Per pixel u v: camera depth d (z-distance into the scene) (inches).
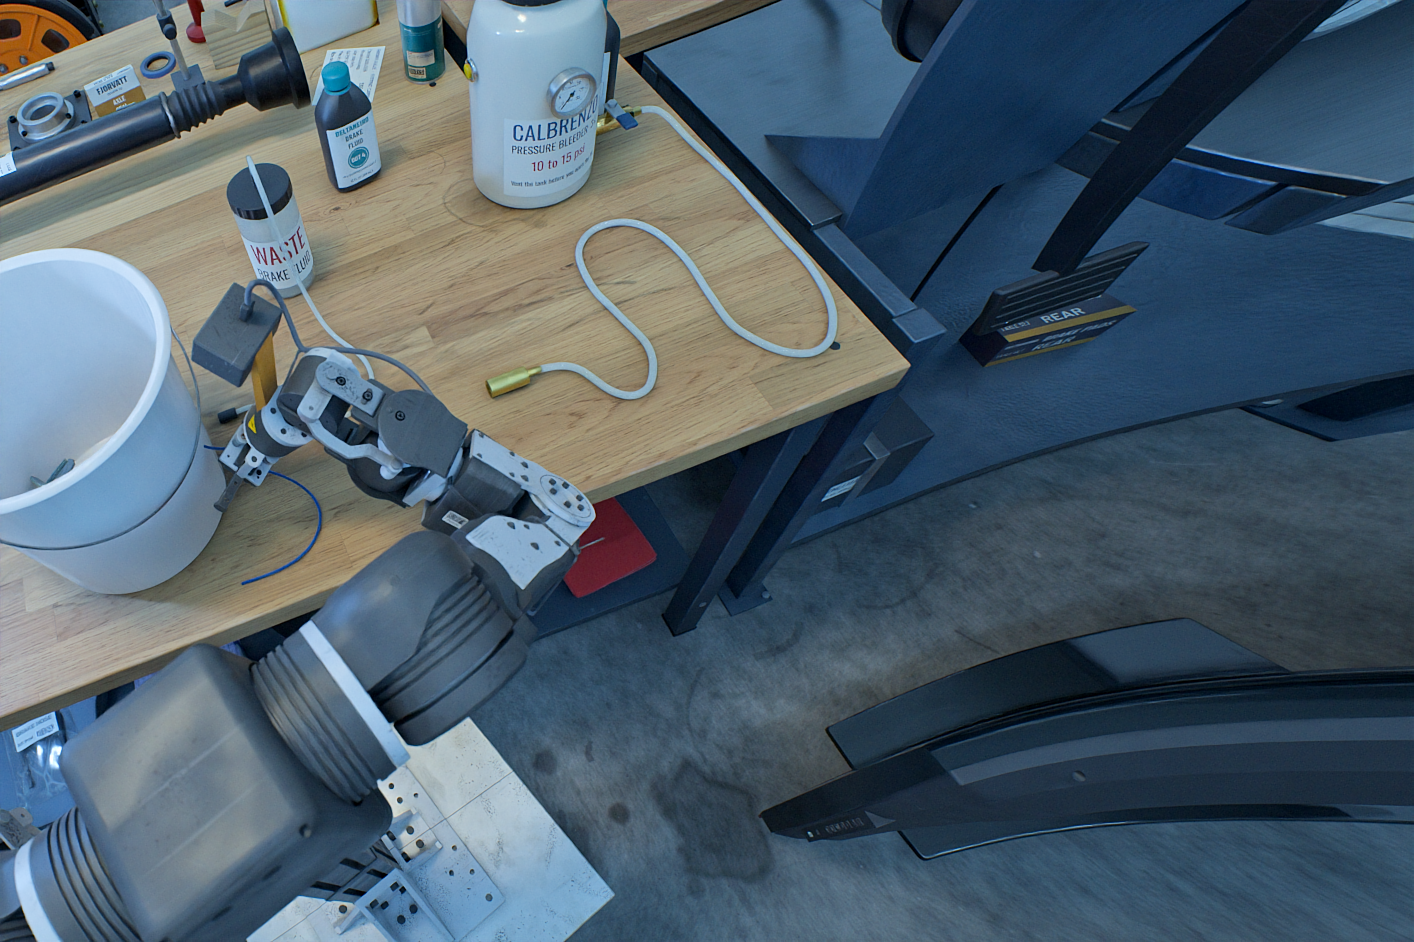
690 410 32.42
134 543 29.48
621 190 39.04
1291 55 37.51
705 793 56.33
